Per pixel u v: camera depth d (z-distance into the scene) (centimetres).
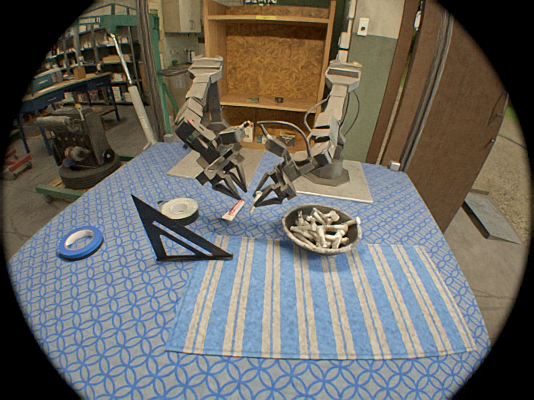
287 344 43.8
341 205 83.1
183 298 50.7
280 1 152.9
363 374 39.7
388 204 85.0
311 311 49.7
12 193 209.8
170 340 43.0
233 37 165.9
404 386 37.5
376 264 61.0
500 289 141.7
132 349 41.2
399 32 101.0
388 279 57.1
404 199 88.4
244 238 66.9
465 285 55.8
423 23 97.0
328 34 127.3
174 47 366.1
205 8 129.2
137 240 64.7
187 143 55.3
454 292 54.2
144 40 93.7
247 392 37.0
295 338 44.8
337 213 70.8
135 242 64.0
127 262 58.1
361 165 110.8
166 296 51.2
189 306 49.3
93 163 193.8
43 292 48.1
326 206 72.1
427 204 163.2
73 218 70.4
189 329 45.2
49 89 259.8
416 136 97.2
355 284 55.7
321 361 41.7
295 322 47.6
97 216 72.0
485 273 154.7
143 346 41.9
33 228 171.0
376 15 99.1
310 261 61.1
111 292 50.7
